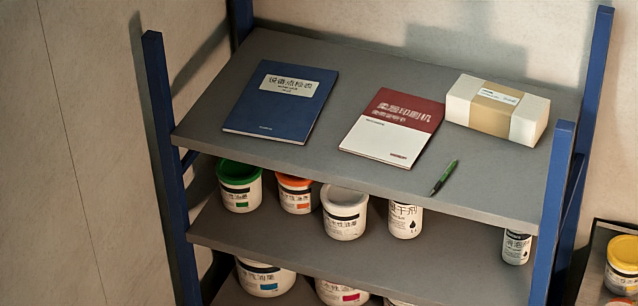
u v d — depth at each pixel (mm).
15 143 2171
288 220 2889
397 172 2514
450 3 2733
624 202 2925
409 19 2813
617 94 2713
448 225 2862
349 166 2534
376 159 2545
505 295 2670
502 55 2774
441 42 2821
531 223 2378
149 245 2884
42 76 2209
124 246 2745
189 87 2894
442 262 2761
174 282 3096
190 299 3045
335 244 2817
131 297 2850
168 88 2575
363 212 2790
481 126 2604
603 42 2557
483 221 2427
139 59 2592
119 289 2772
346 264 2763
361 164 2538
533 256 2769
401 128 2621
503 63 2788
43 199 2324
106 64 2448
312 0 2892
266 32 2960
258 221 2888
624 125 2765
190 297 3039
